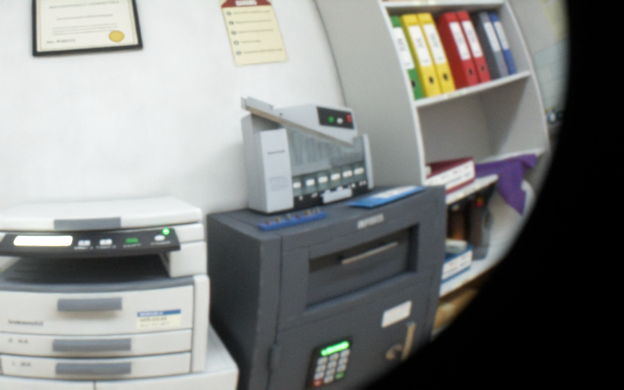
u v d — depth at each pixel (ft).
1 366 1.705
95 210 2.686
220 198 3.478
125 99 4.050
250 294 1.867
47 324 1.829
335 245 1.759
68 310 1.801
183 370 1.542
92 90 4.134
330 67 3.867
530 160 1.765
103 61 4.254
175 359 1.599
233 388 1.366
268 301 1.677
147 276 2.087
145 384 1.497
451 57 2.733
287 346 1.470
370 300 1.484
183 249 2.060
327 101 3.713
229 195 3.476
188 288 1.845
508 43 2.619
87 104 4.077
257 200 2.913
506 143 2.528
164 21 4.365
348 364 1.241
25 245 2.080
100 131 3.940
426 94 2.541
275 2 4.296
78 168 3.804
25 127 4.049
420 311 1.286
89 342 1.702
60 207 3.043
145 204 2.857
